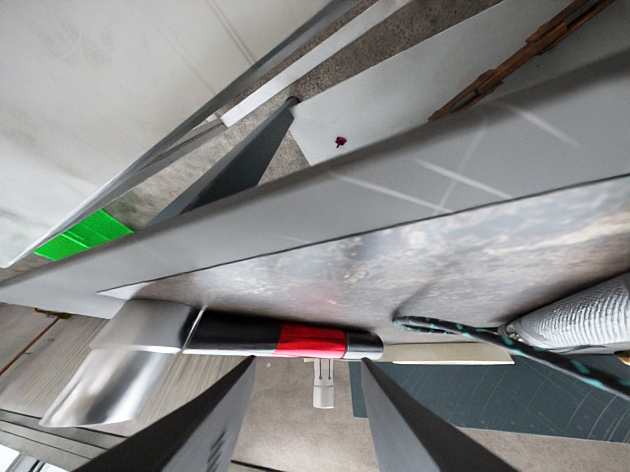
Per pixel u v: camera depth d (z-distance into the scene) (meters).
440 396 0.339
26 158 0.096
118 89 0.072
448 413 0.321
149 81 0.070
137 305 0.077
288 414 0.522
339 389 0.518
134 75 0.068
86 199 0.120
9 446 0.827
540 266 0.051
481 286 0.063
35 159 0.097
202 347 0.082
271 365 0.636
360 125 0.533
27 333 1.643
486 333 0.055
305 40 0.086
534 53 0.388
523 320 0.087
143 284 0.066
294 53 0.565
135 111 0.078
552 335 0.074
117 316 0.075
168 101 0.075
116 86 0.071
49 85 0.071
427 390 0.350
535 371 0.317
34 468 0.764
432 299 0.076
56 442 0.738
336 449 0.440
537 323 0.078
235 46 0.062
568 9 0.348
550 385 0.301
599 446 0.324
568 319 0.064
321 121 0.526
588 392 0.283
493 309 0.087
